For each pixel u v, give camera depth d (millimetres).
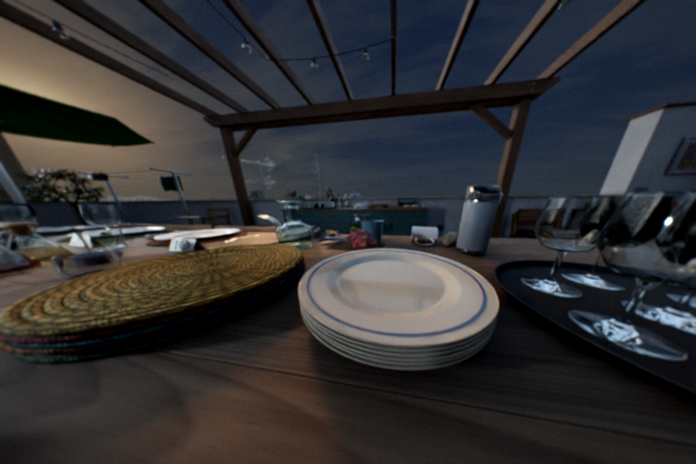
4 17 1051
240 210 2636
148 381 130
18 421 106
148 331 153
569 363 143
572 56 1352
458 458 89
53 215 2786
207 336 174
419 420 105
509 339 168
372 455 91
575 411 110
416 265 303
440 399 117
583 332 173
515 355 150
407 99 1801
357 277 254
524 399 116
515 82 1619
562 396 118
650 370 121
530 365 141
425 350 117
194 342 167
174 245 514
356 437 98
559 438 97
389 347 121
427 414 108
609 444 94
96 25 1101
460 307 166
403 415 108
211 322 183
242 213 2648
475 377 131
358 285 229
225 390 123
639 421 104
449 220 2357
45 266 383
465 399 117
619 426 102
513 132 1778
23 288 280
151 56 1338
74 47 1272
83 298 185
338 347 136
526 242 599
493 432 100
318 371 137
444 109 1897
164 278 232
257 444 95
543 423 104
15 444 96
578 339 155
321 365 142
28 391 123
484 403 114
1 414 110
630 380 129
